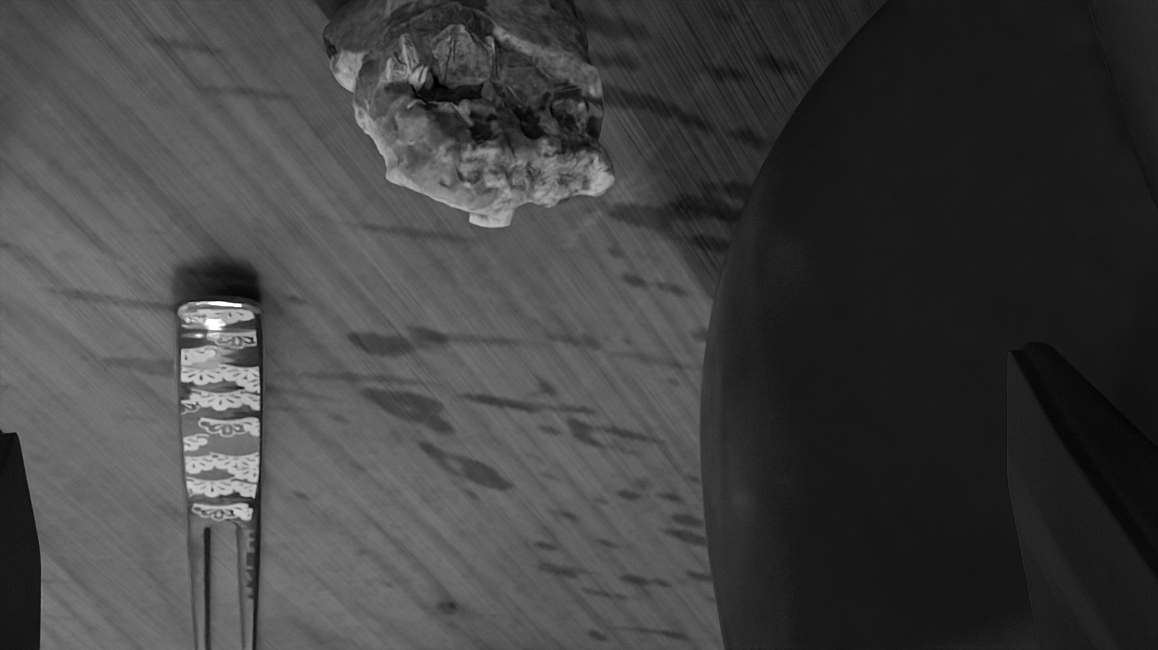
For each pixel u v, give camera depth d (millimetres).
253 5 261
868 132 214
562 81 246
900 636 191
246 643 369
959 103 204
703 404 243
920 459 192
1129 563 130
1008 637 181
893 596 192
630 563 355
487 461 333
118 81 271
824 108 227
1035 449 149
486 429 326
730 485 226
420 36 243
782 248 221
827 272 211
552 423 325
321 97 273
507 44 246
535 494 339
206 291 301
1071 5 200
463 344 311
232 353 303
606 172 244
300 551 351
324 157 281
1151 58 200
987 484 184
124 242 293
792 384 212
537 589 360
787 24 265
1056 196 189
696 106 275
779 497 211
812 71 271
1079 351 181
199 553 348
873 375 200
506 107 242
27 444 328
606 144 280
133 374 315
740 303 229
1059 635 147
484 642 373
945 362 192
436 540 349
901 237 202
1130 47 199
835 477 202
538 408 323
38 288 300
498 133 238
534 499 340
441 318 306
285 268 298
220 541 348
